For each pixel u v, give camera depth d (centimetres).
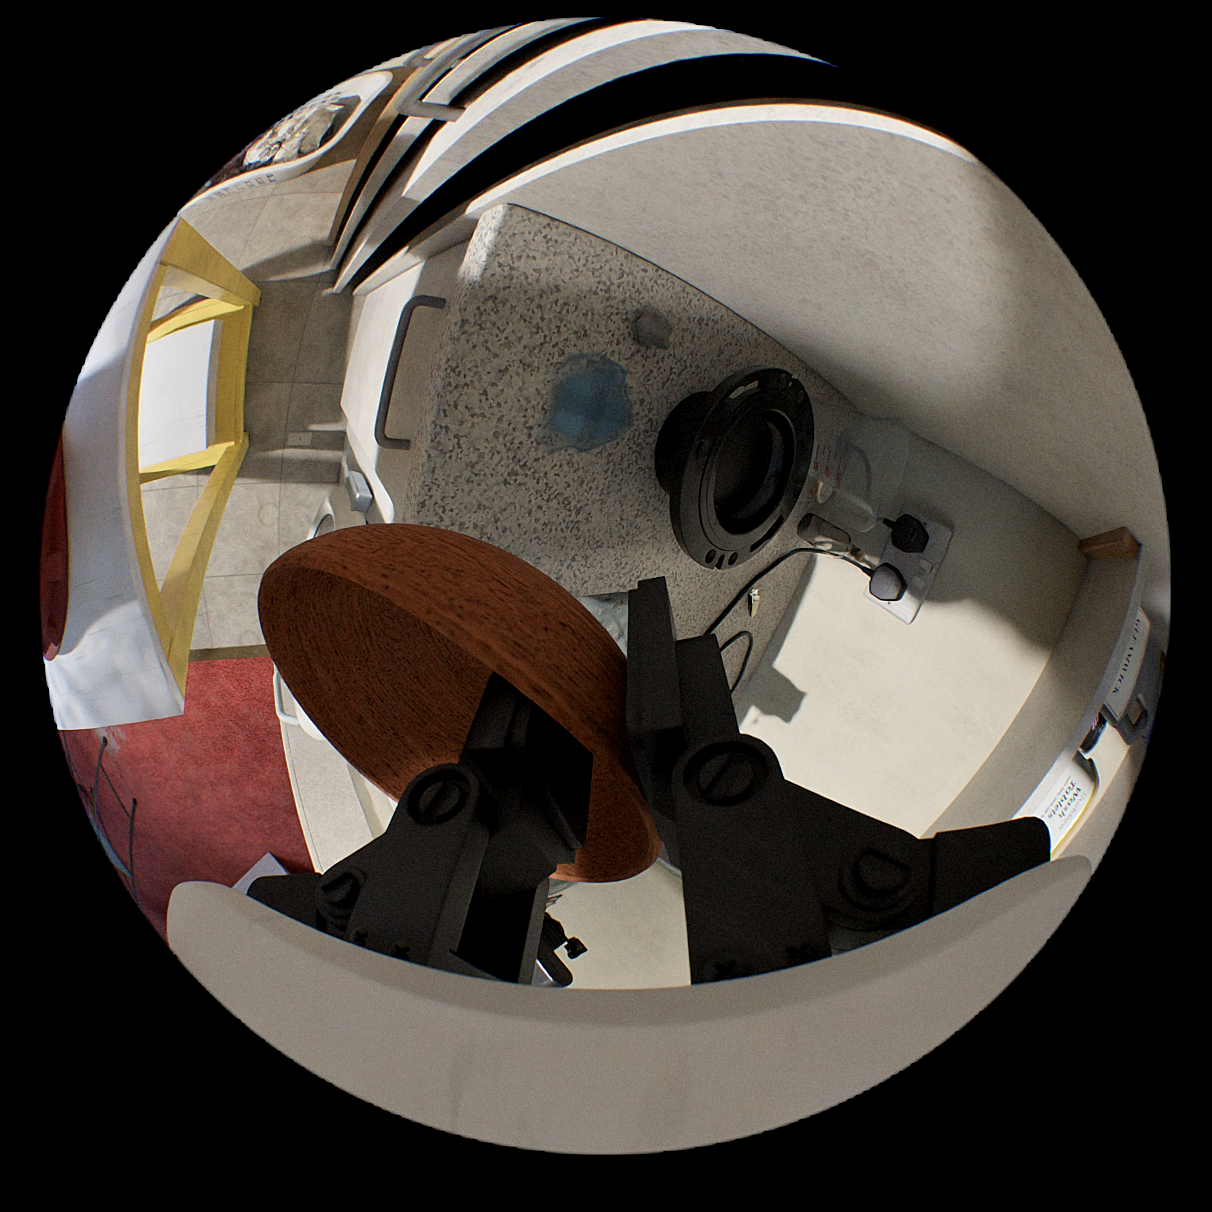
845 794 61.9
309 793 67.0
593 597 35.5
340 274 61.8
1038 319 7.4
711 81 37.1
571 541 36.7
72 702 10.3
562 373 28.5
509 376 26.4
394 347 30.6
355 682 13.7
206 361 46.9
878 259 12.9
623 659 8.8
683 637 54.8
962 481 46.9
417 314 37.3
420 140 22.2
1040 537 37.5
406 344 39.4
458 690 15.2
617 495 37.1
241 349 57.6
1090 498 17.9
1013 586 41.6
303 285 67.1
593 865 11.5
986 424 25.6
